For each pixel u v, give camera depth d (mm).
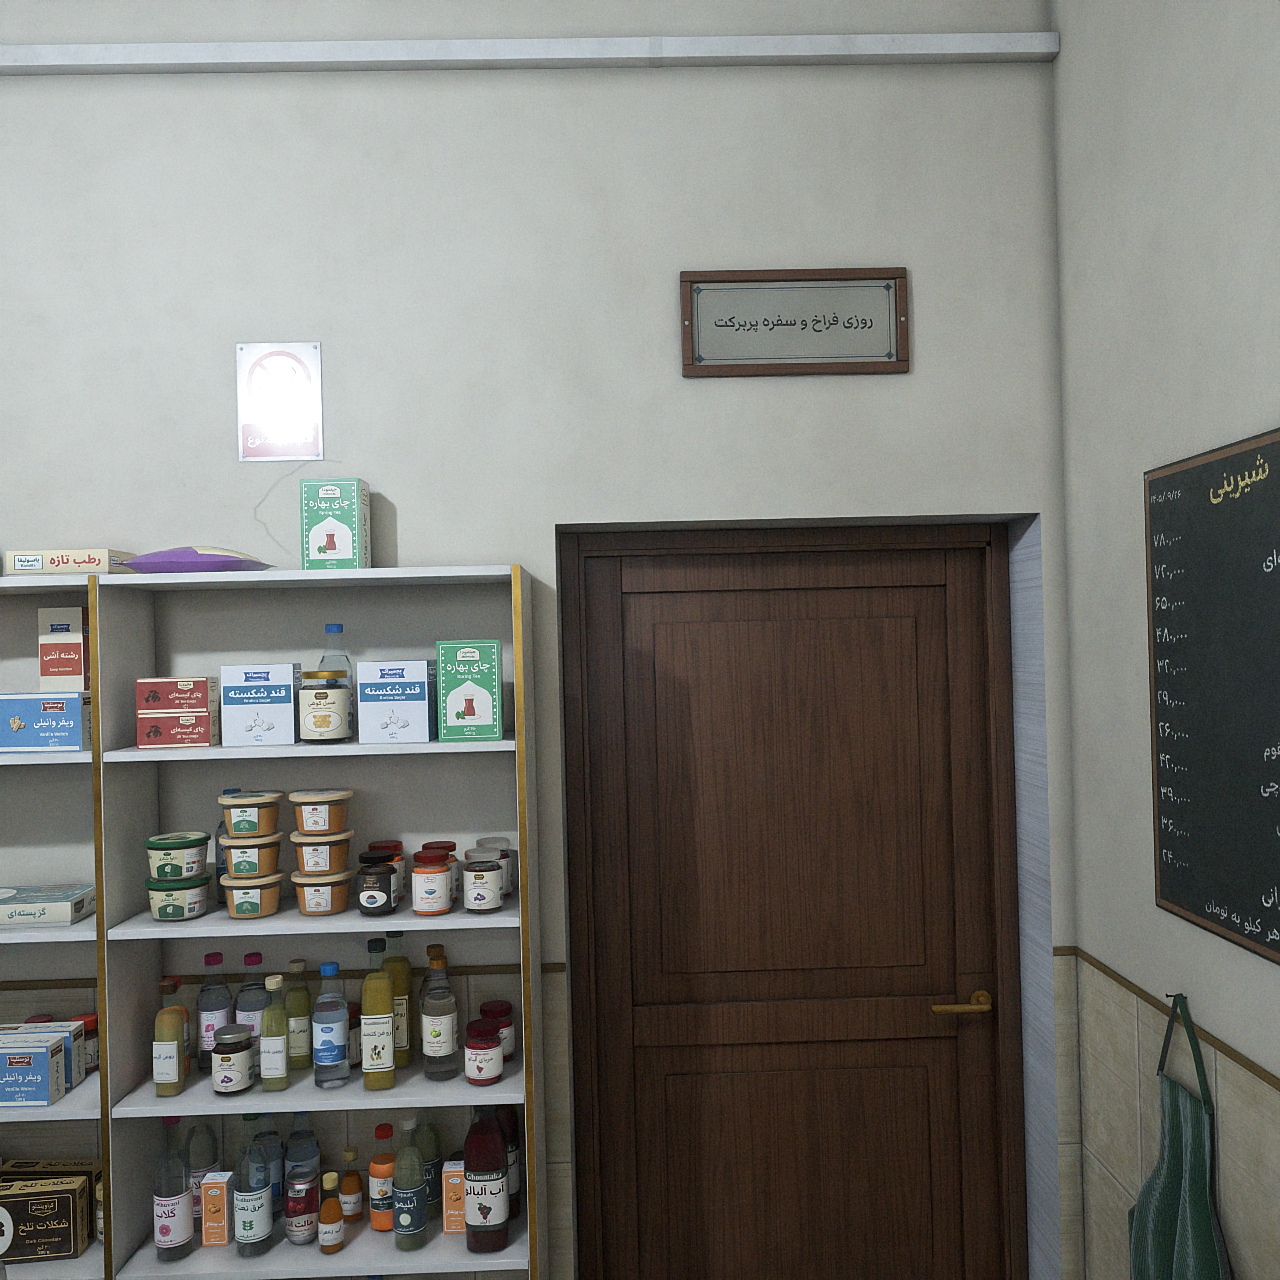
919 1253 2371
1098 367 2004
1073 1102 2166
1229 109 1564
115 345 2128
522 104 2150
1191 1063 1737
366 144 2142
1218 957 1650
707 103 2159
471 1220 1930
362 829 2135
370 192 2142
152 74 2133
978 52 2133
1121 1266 2004
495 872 1941
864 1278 2368
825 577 2366
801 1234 2365
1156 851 1809
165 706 1952
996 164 2172
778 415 2159
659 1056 2366
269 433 2132
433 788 2139
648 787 2369
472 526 2143
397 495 2140
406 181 2144
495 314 2146
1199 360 1660
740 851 2367
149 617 2100
